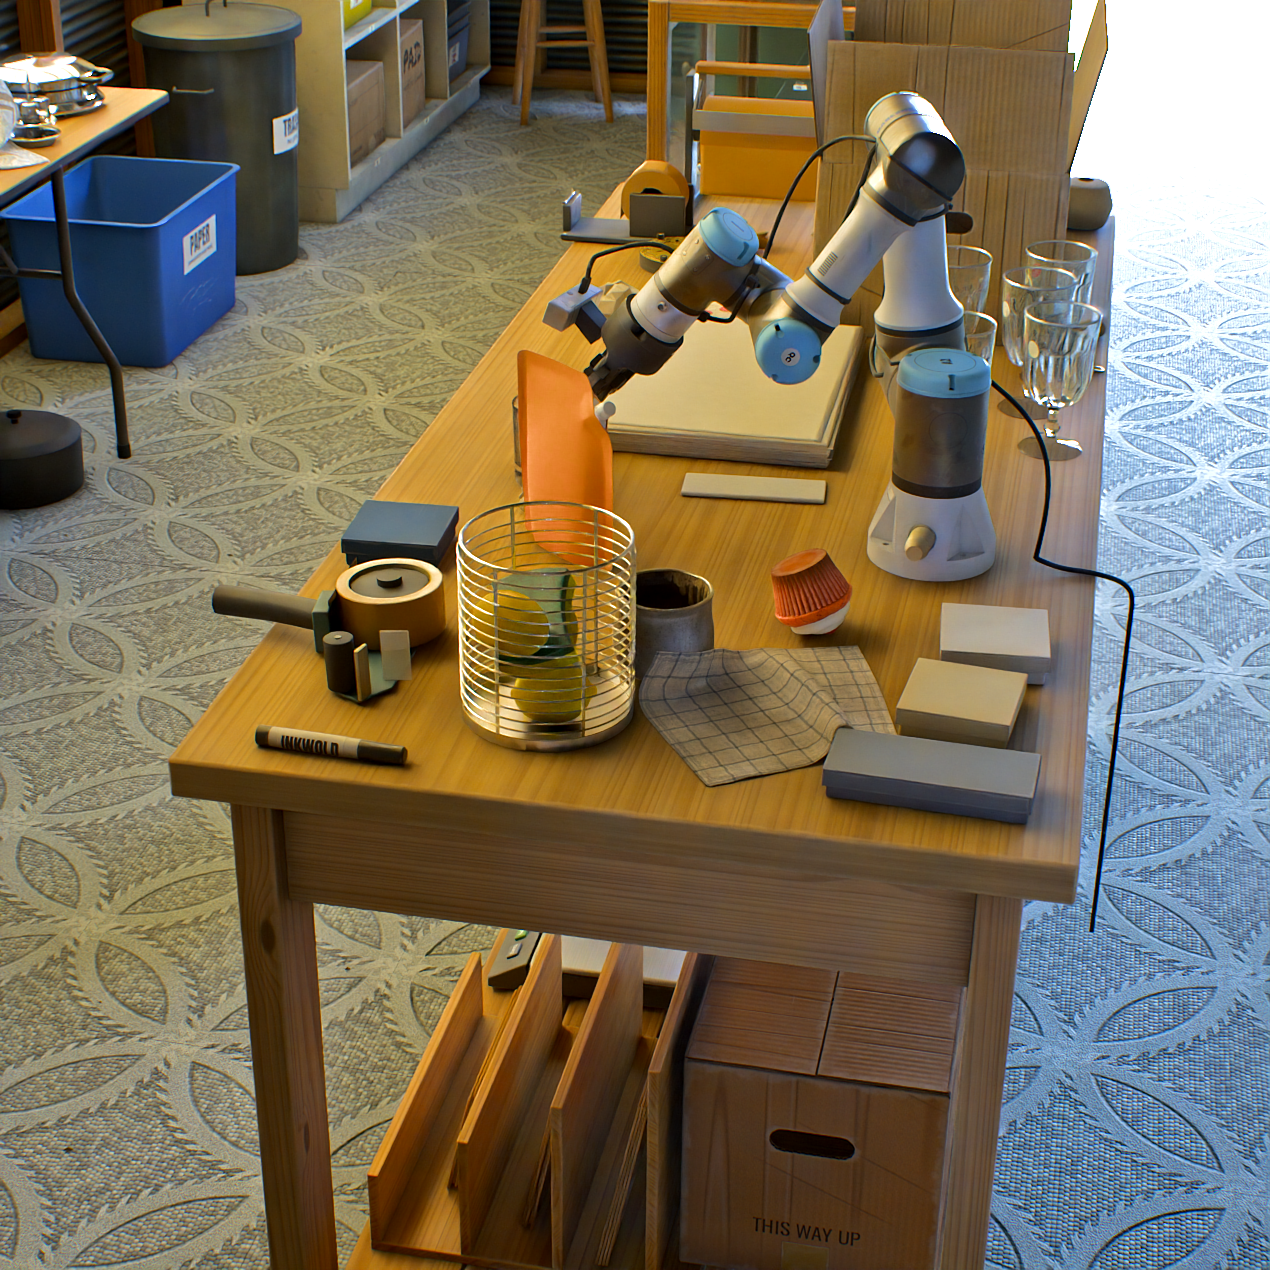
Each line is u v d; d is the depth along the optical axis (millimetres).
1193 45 8371
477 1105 2262
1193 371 5223
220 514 4447
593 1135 2354
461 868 1941
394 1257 2293
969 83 2671
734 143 3263
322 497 4526
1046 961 3110
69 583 4161
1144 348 5362
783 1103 2170
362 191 6408
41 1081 2857
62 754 3598
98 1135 2764
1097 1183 2699
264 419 4905
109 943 3130
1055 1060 2913
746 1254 2266
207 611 4062
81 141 4141
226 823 3416
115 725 3684
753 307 2223
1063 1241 2609
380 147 6498
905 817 1811
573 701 1881
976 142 2705
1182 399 5060
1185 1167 2726
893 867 1783
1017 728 1944
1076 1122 2801
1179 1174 2715
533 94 7585
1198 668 3894
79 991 3029
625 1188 2215
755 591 2183
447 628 2106
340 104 6062
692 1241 2273
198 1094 2837
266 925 1981
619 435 2486
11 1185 2680
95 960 3094
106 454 4720
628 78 7611
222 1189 2678
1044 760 1895
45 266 5108
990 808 1800
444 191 6519
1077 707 1978
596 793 1841
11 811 3441
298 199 6211
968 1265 1988
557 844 1909
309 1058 2104
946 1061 2168
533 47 7126
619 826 1820
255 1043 2045
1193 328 5495
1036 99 2667
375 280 5776
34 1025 2961
